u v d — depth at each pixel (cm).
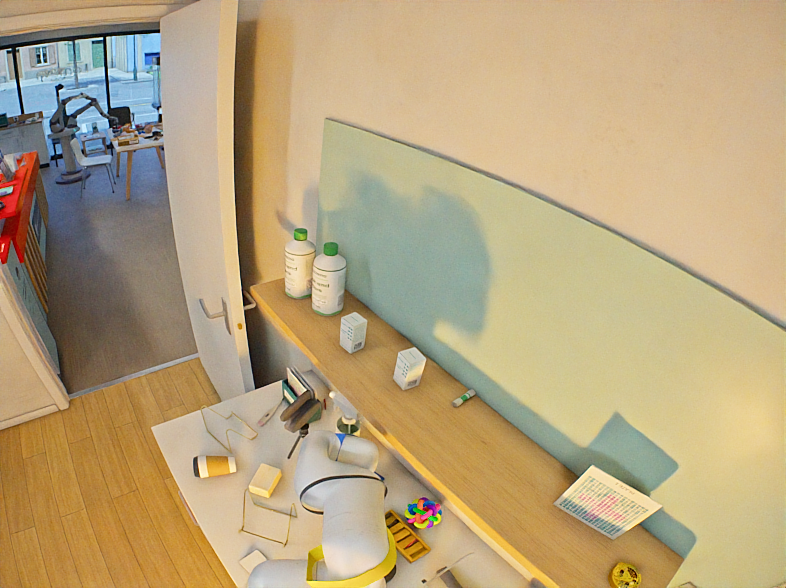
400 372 76.5
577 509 56.0
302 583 42.5
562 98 47.0
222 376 185.3
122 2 108.7
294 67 91.2
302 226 113.2
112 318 262.8
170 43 113.6
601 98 43.1
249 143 124.9
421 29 59.0
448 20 54.5
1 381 159.5
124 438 186.9
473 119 59.1
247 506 93.0
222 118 88.4
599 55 40.7
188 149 119.0
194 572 138.0
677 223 41.9
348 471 55.4
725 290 39.5
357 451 63.0
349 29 71.7
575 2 39.5
